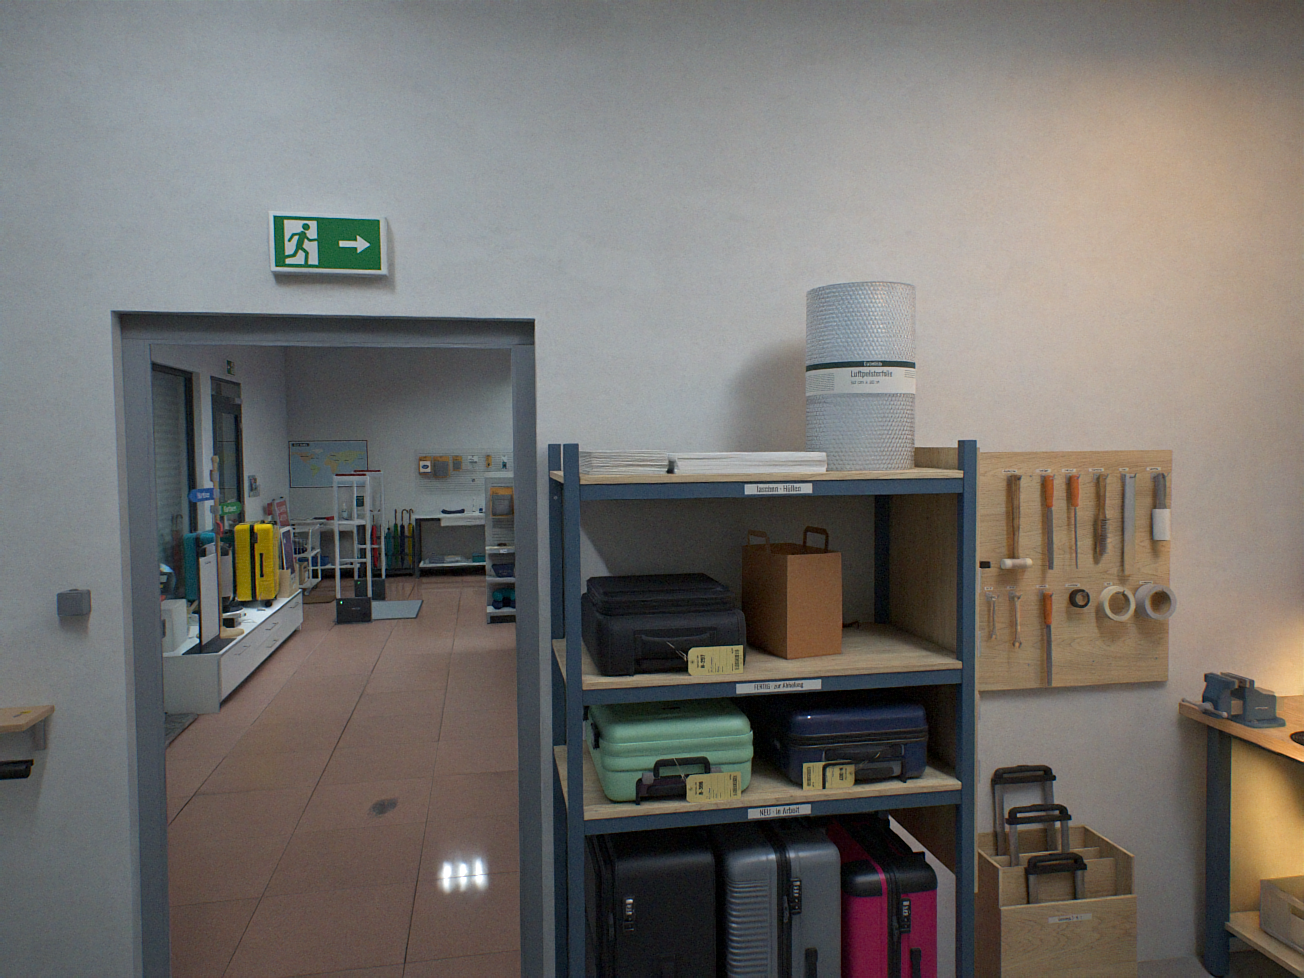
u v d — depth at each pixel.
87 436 2.495
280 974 3.140
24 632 2.491
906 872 2.466
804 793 2.336
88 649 2.522
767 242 2.813
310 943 3.329
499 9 2.634
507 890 3.694
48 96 2.439
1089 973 2.846
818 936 2.373
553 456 2.678
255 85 2.527
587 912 2.544
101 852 2.554
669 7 2.722
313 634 8.732
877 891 2.433
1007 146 2.941
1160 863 3.175
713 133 2.765
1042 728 3.068
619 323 2.742
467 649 8.017
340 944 3.318
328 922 3.471
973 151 2.920
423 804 4.581
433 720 5.967
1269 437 3.169
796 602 2.421
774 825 2.520
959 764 2.416
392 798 4.664
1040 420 3.011
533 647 2.809
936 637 2.597
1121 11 2.988
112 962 2.574
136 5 2.466
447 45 2.613
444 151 2.626
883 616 2.893
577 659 2.202
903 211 2.888
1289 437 3.184
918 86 2.876
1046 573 3.005
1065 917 2.821
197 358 8.611
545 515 2.730
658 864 2.291
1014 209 2.956
